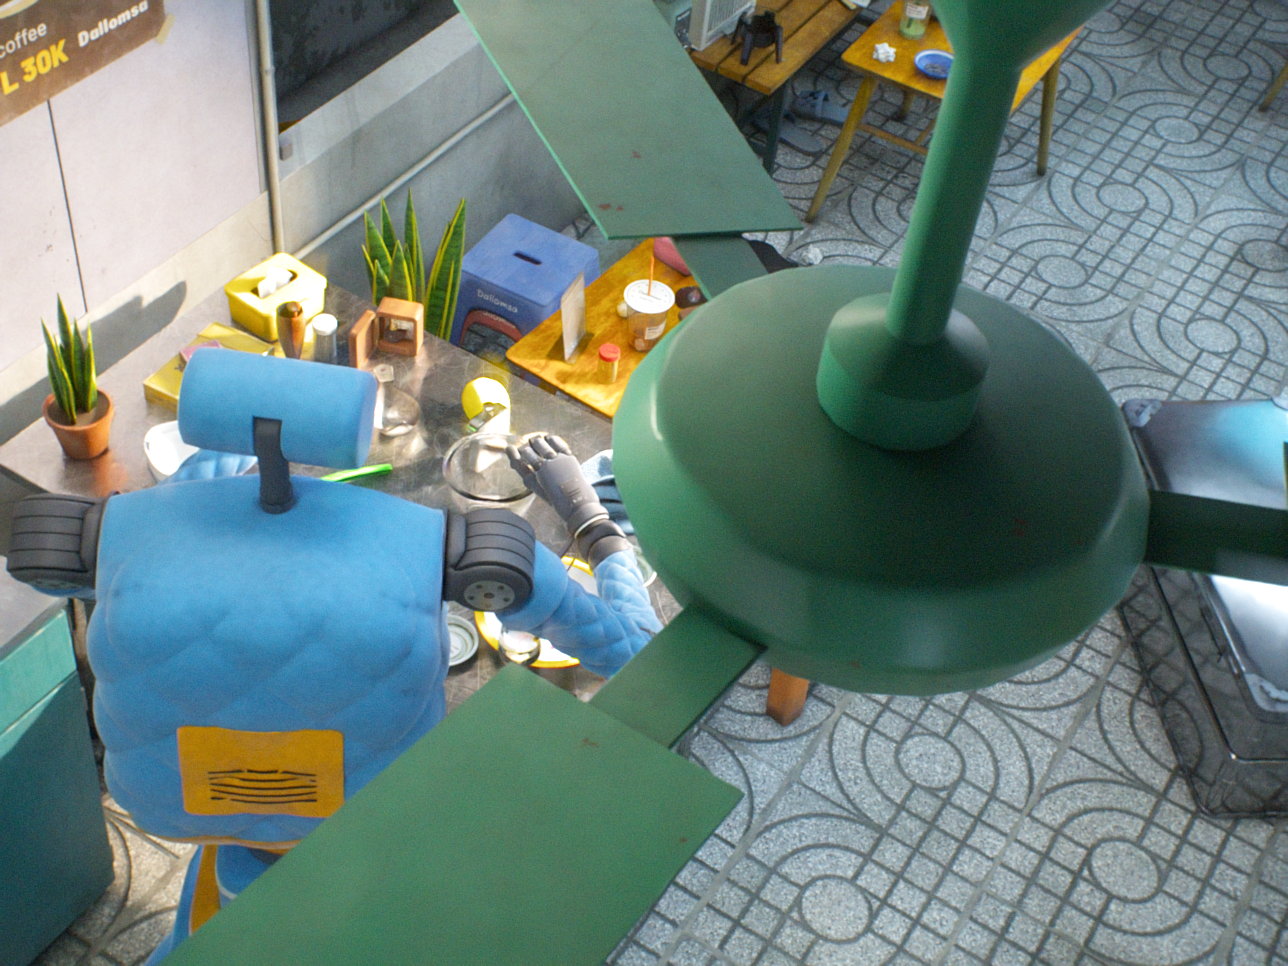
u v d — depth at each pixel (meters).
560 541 2.831
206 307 3.138
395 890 0.558
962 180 0.588
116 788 2.168
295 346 3.022
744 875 3.296
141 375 3.004
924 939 3.243
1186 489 3.619
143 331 3.253
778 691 3.505
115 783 2.166
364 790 0.589
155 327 3.278
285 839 2.211
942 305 0.627
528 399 3.054
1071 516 0.645
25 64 2.718
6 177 2.790
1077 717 3.630
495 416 2.864
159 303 3.256
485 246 3.989
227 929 0.550
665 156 0.840
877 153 4.948
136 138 3.002
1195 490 3.619
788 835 3.365
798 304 0.712
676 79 0.895
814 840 3.363
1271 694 3.258
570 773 0.591
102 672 2.030
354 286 3.810
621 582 2.556
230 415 1.972
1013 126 5.097
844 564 0.619
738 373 0.679
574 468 2.690
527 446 2.711
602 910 0.550
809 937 3.222
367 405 2.004
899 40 4.417
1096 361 4.413
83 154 2.912
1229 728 3.375
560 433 3.003
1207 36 5.514
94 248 3.036
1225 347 4.494
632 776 0.589
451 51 3.770
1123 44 5.446
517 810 0.580
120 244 3.089
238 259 3.403
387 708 2.057
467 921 0.548
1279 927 3.341
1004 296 4.559
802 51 4.530
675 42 0.922
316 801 2.150
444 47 3.778
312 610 1.992
